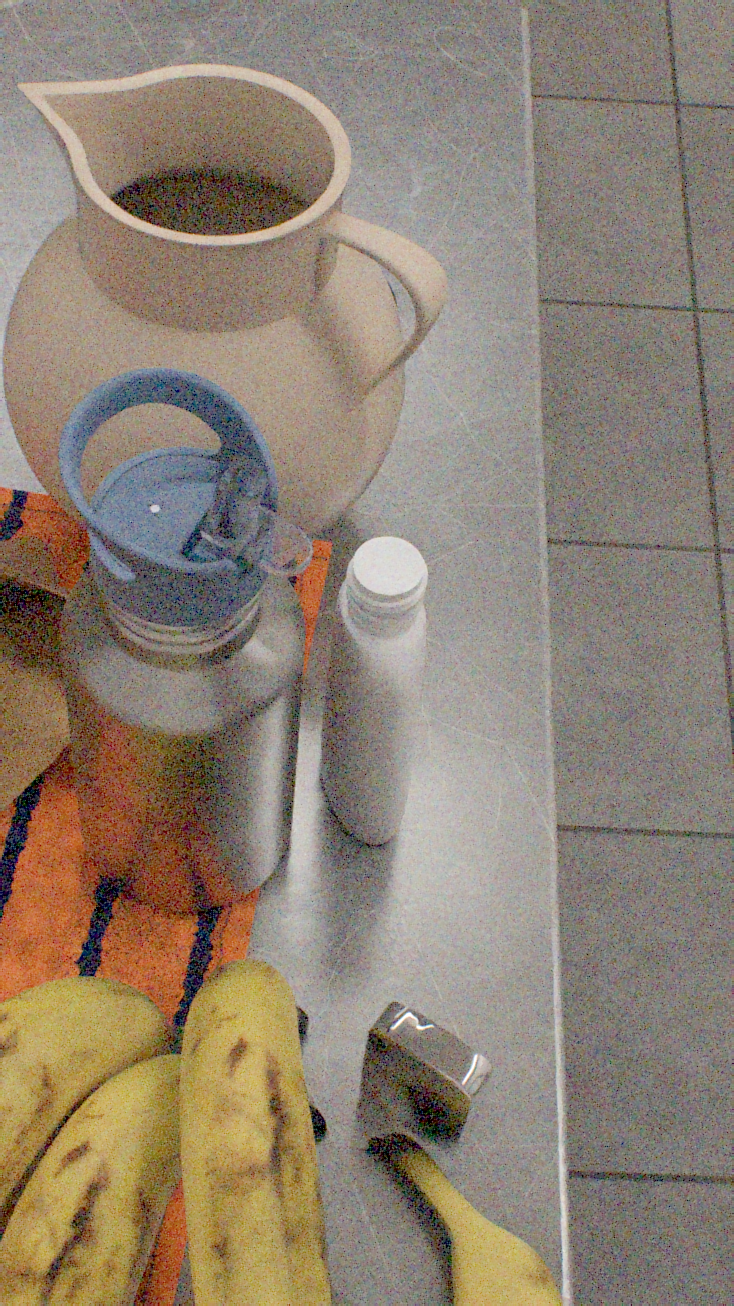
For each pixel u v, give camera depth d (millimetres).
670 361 2045
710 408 2015
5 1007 599
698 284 2105
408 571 617
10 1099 578
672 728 1810
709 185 2185
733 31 2323
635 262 2117
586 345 2050
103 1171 570
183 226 770
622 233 2138
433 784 732
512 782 734
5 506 783
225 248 634
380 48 943
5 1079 580
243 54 935
